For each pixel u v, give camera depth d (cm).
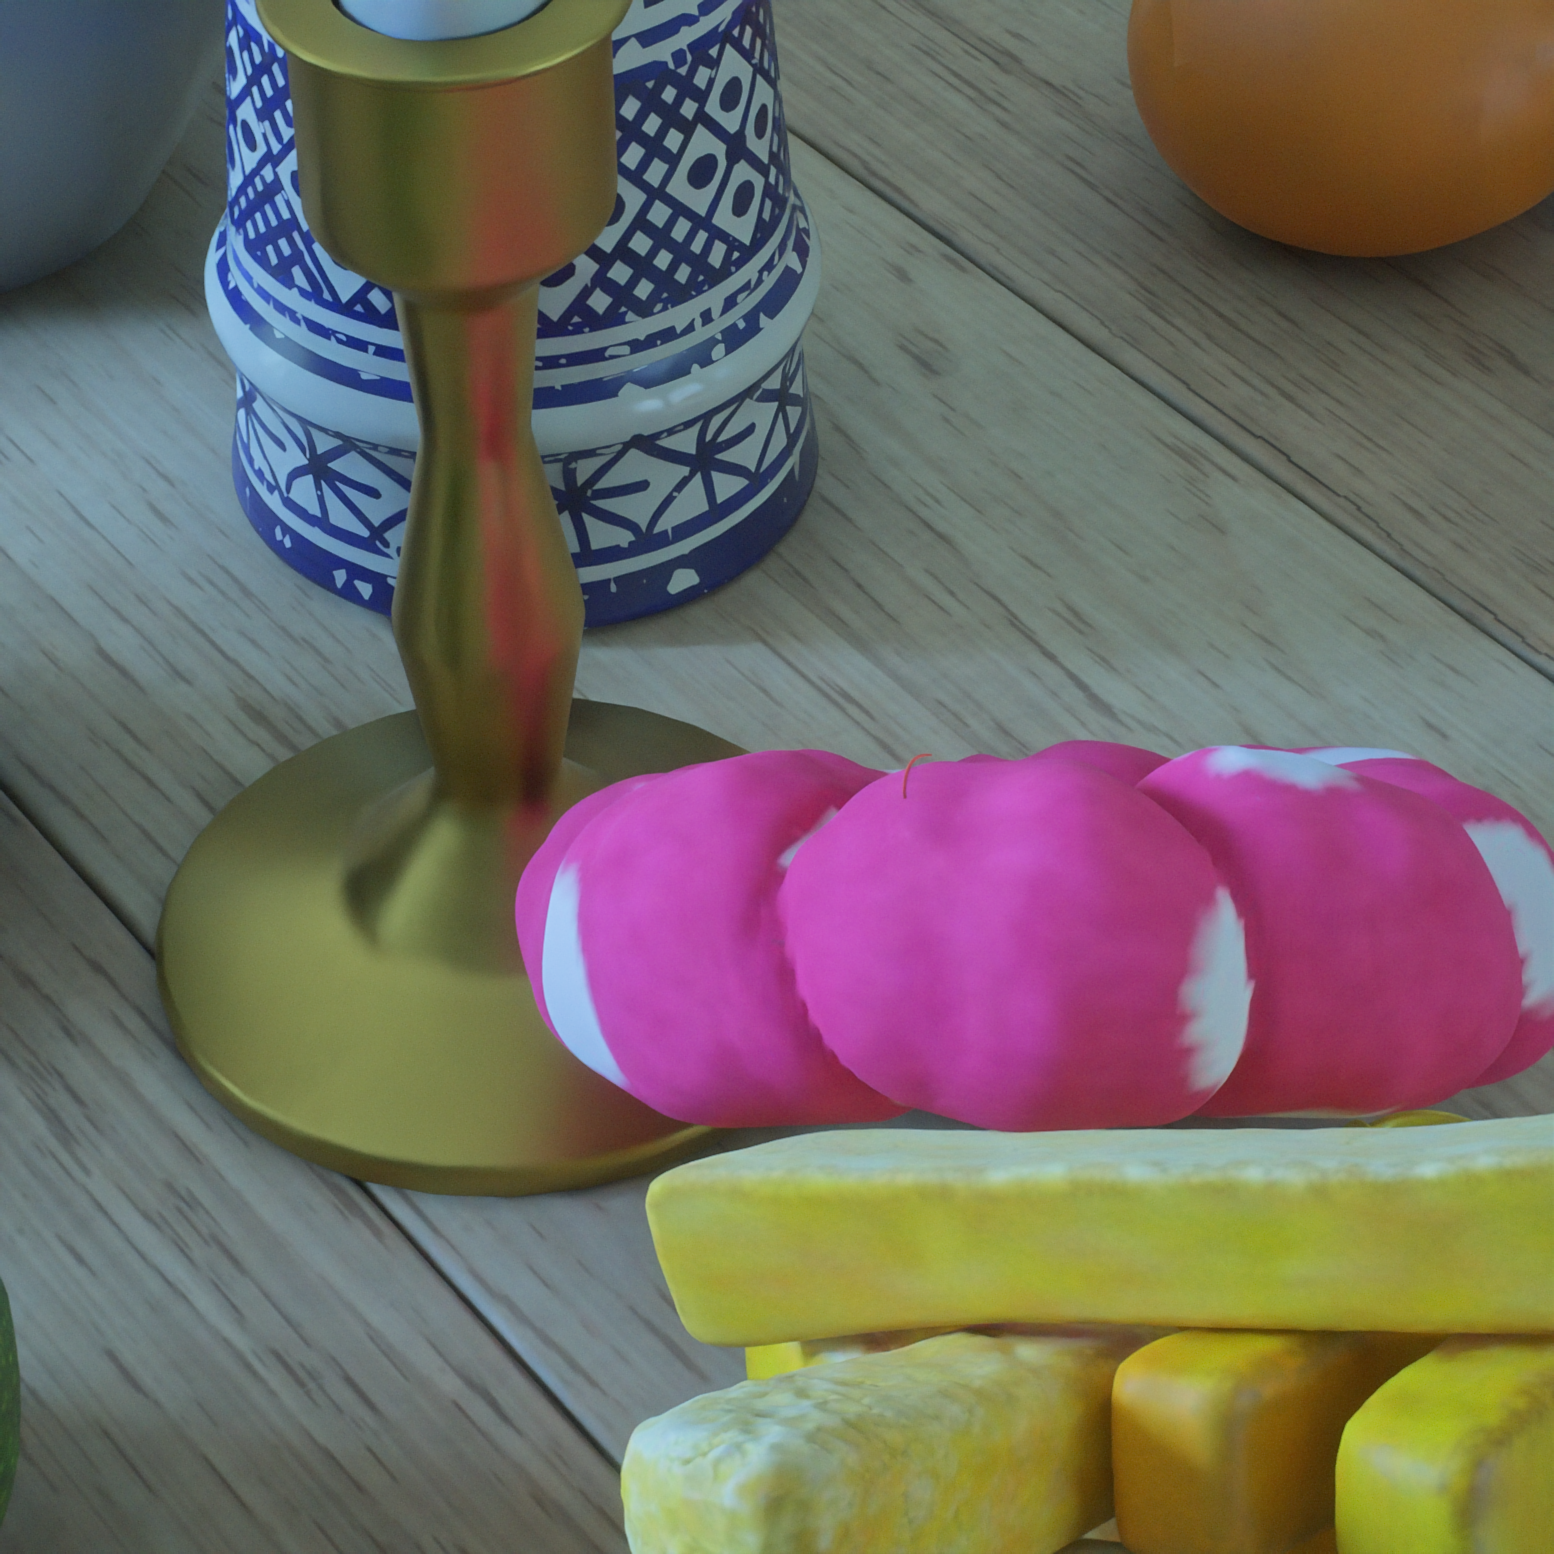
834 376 59.8
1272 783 40.0
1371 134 59.0
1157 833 39.1
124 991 50.4
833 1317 35.9
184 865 51.4
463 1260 47.0
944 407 59.2
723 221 53.3
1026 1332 36.0
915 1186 34.7
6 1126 48.7
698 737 53.0
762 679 54.7
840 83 65.8
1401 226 59.9
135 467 58.4
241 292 54.8
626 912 40.5
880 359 60.1
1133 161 64.0
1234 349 60.2
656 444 54.0
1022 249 62.2
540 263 43.1
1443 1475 33.2
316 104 42.3
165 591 56.3
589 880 41.1
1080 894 38.6
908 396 59.4
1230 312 60.9
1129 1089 39.3
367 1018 48.6
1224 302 61.1
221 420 59.3
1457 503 57.3
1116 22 67.1
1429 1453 33.4
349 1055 48.4
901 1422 32.7
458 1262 47.0
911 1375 34.1
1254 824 39.5
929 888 39.0
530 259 43.0
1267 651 55.0
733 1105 40.6
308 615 55.9
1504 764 53.2
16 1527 44.2
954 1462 33.1
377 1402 45.4
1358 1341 35.4
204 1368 45.8
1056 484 57.8
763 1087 40.3
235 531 57.3
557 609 47.0
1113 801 39.1
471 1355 45.9
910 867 39.1
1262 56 59.3
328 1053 48.5
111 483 58.2
